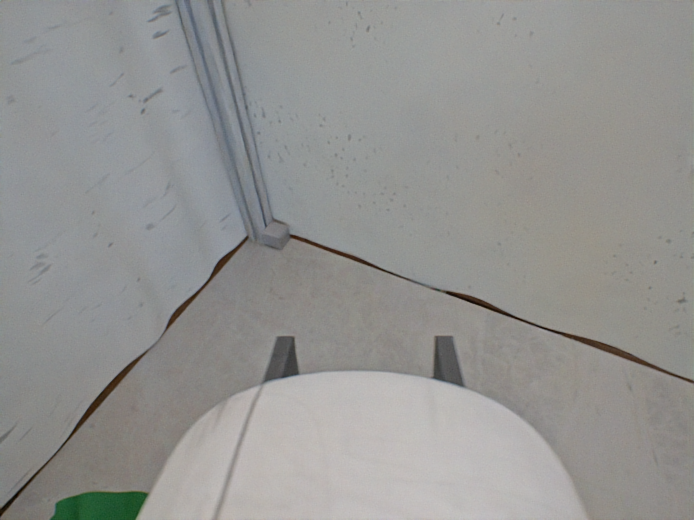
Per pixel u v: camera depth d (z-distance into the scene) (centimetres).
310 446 5.8
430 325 52.4
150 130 42.1
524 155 38.0
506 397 46.1
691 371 45.9
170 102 43.5
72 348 42.7
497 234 45.9
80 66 33.8
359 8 35.4
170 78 42.3
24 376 38.5
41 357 39.8
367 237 56.0
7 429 38.1
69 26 32.0
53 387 41.9
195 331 53.1
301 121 47.3
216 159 52.1
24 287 36.2
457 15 31.7
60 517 37.4
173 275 52.4
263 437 6.1
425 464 5.5
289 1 38.0
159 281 50.9
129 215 43.5
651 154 32.4
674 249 37.6
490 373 48.0
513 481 5.6
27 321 37.4
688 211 34.6
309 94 44.1
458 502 5.1
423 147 41.4
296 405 6.5
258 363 49.9
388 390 6.7
